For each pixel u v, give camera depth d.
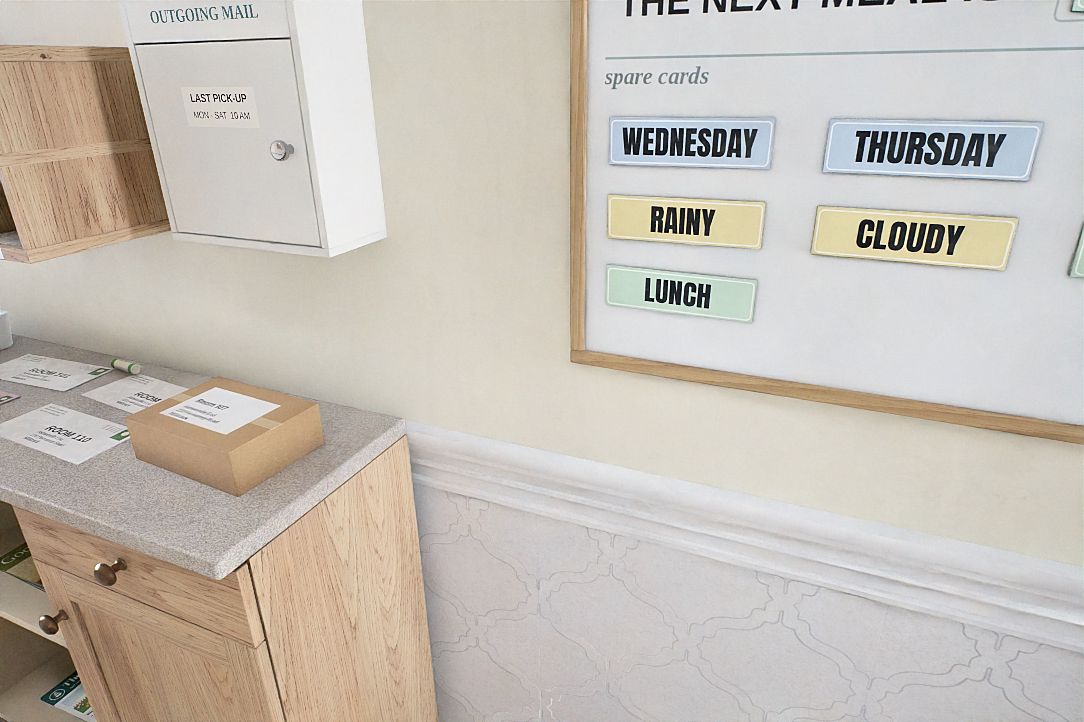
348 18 0.884
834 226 0.754
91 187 1.011
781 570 0.948
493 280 0.980
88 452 1.020
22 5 1.161
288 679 0.941
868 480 0.863
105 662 1.098
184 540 0.828
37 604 1.245
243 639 0.877
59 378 1.270
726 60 0.740
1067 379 0.721
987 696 0.903
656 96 0.784
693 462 0.957
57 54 0.942
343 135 0.908
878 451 0.844
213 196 0.966
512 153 0.896
